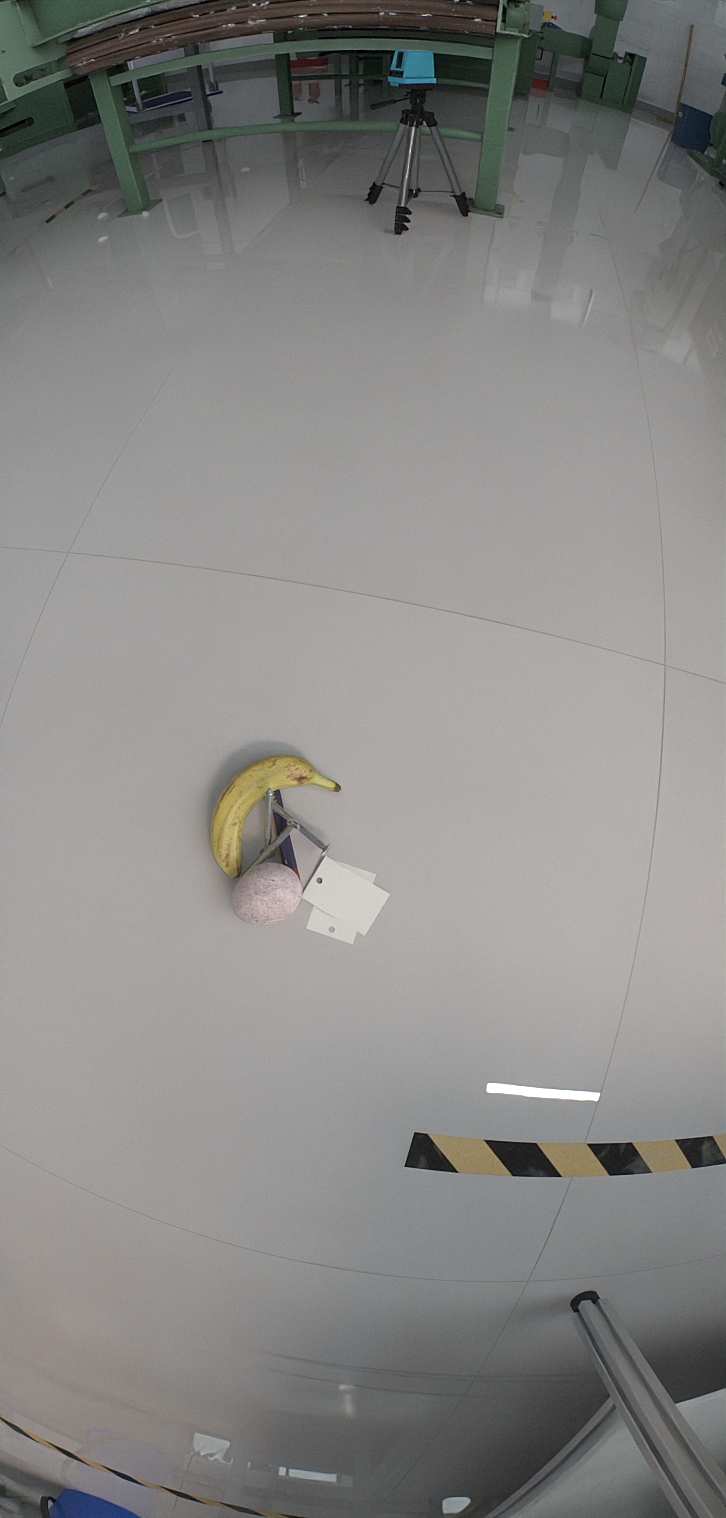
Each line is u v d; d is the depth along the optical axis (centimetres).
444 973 50.5
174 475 66.7
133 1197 42.4
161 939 51.2
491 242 87.3
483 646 59.7
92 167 126.2
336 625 60.3
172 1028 48.7
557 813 54.8
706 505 66.2
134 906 52.1
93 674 59.0
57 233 99.7
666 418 71.2
